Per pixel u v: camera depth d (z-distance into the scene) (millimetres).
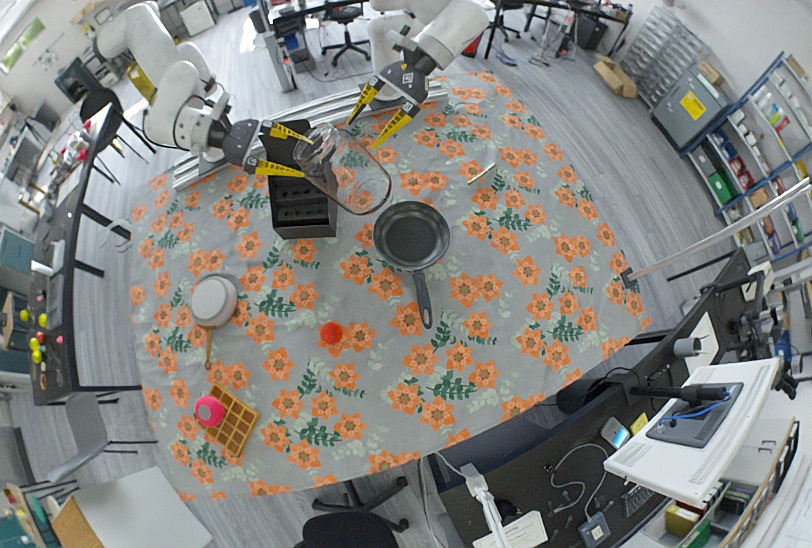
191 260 751
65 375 644
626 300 719
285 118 907
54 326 691
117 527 520
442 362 674
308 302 717
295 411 631
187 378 642
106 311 1464
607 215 1722
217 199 816
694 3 886
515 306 717
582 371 659
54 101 2043
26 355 1205
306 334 692
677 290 1547
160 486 1030
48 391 599
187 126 345
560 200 821
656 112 2000
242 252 759
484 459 847
